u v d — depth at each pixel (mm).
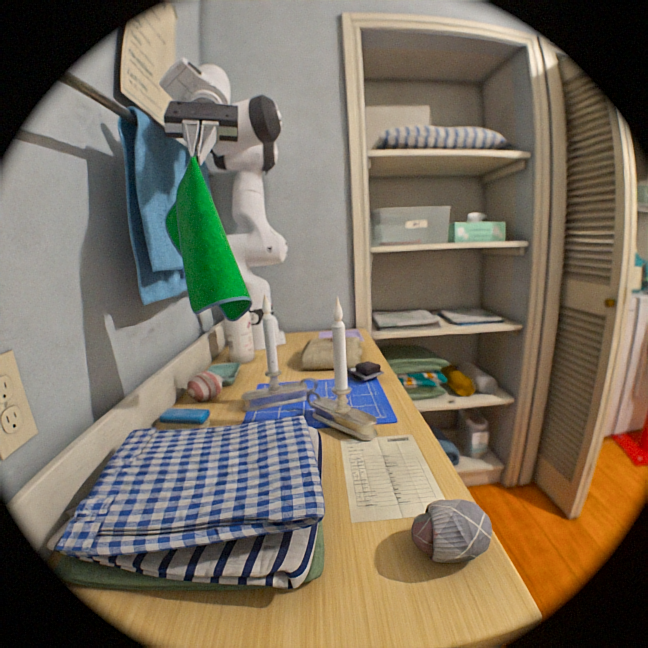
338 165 1153
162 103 717
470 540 283
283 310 1281
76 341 458
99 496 312
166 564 277
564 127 1115
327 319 1296
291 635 245
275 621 258
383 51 1174
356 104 1090
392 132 1149
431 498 399
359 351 945
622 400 1705
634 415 1734
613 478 1443
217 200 1169
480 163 1294
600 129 962
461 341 1761
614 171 988
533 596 951
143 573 275
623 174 906
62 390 420
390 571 304
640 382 1639
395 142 1163
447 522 295
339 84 1081
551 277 1263
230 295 422
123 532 271
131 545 258
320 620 258
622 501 1273
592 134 1050
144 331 667
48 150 390
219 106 510
